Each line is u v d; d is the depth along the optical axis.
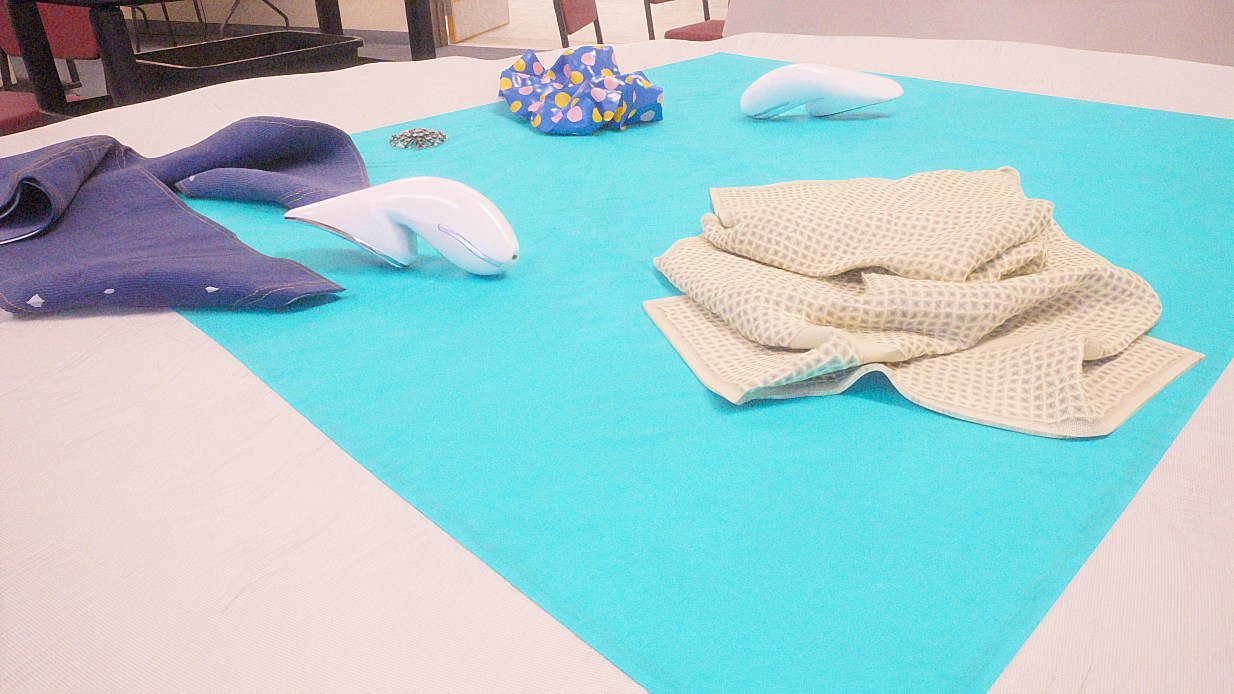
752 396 0.424
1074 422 0.391
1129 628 0.294
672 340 0.481
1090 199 0.679
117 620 0.309
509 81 1.000
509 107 1.021
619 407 0.426
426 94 1.102
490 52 5.918
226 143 0.761
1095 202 0.673
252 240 0.646
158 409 0.437
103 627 0.306
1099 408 0.407
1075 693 0.271
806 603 0.307
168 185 0.750
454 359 0.474
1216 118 0.891
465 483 0.374
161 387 0.456
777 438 0.398
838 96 0.900
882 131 0.879
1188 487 0.360
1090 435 0.388
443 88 1.133
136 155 0.838
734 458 0.385
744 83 1.108
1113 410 0.407
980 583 0.313
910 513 0.349
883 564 0.323
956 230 0.535
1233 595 0.306
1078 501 0.353
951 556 0.326
